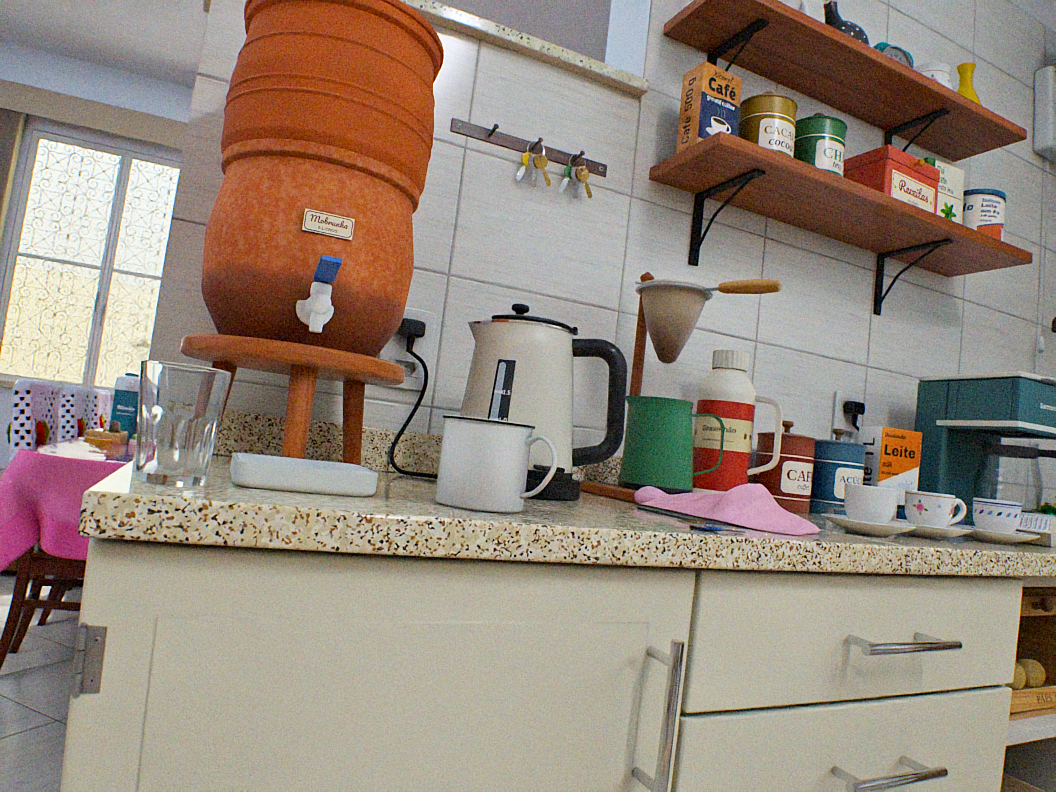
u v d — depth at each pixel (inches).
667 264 48.02
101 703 17.80
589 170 45.50
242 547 19.81
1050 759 47.45
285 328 28.33
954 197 54.73
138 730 18.15
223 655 19.05
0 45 146.74
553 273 44.45
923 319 58.84
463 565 21.97
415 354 39.71
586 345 35.35
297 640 19.87
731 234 50.35
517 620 22.69
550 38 127.48
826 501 47.79
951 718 31.59
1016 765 49.50
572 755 23.41
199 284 36.06
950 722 31.56
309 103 27.92
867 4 56.90
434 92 41.40
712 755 25.84
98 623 17.83
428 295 41.11
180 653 18.60
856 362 55.38
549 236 44.38
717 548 25.04
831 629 28.39
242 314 28.33
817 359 53.62
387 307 30.38
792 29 45.53
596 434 45.55
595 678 23.81
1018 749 49.58
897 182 49.44
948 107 52.14
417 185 32.06
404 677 21.12
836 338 54.50
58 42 146.03
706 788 25.72
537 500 31.82
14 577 130.78
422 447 40.09
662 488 38.82
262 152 28.25
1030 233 65.74
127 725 18.04
